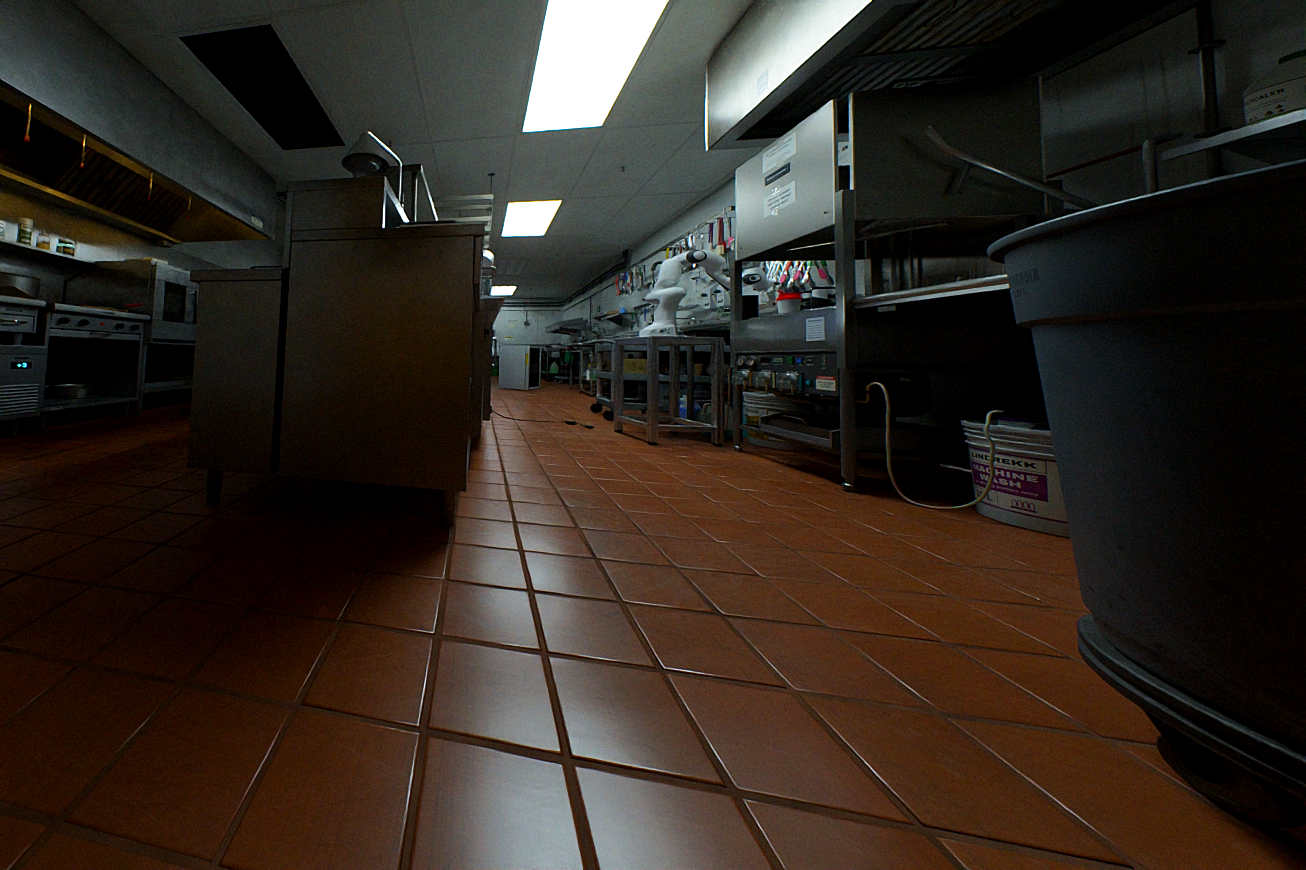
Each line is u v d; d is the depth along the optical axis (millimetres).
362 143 1348
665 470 1629
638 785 414
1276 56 1079
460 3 1798
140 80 2186
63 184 2714
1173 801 411
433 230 1027
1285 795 379
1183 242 387
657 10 1812
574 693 527
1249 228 356
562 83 2304
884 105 1449
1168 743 433
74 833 363
